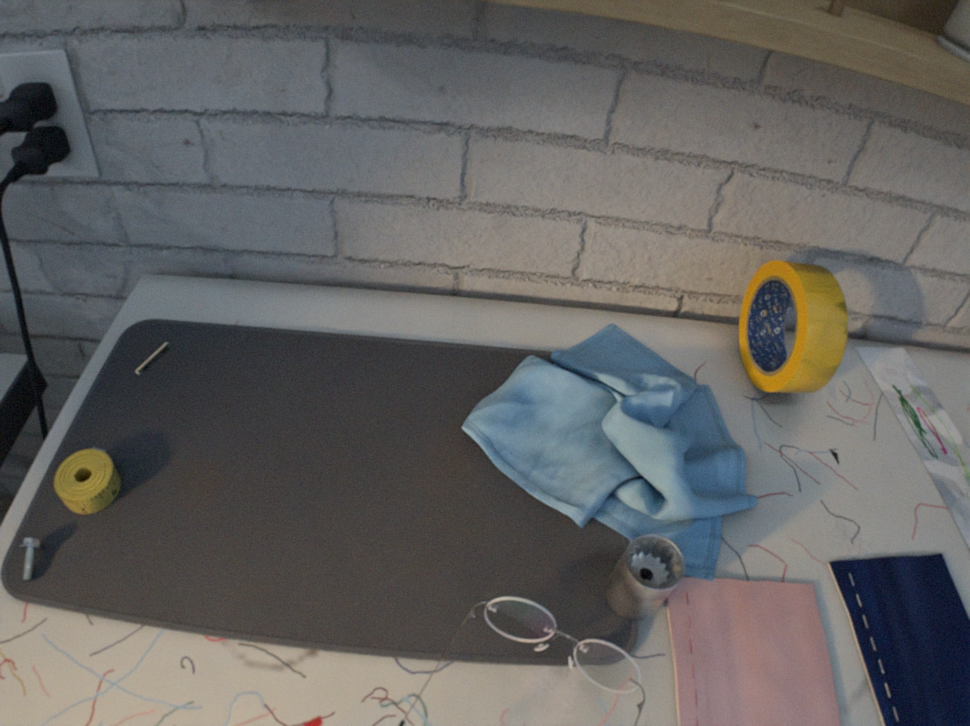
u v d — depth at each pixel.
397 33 0.397
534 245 0.530
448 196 0.495
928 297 0.558
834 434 0.481
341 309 0.518
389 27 0.394
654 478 0.389
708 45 0.398
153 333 0.469
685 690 0.325
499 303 0.545
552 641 0.340
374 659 0.325
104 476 0.358
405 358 0.481
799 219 0.501
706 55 0.403
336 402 0.444
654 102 0.432
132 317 0.484
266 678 0.308
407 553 0.369
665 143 0.456
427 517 0.388
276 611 0.332
